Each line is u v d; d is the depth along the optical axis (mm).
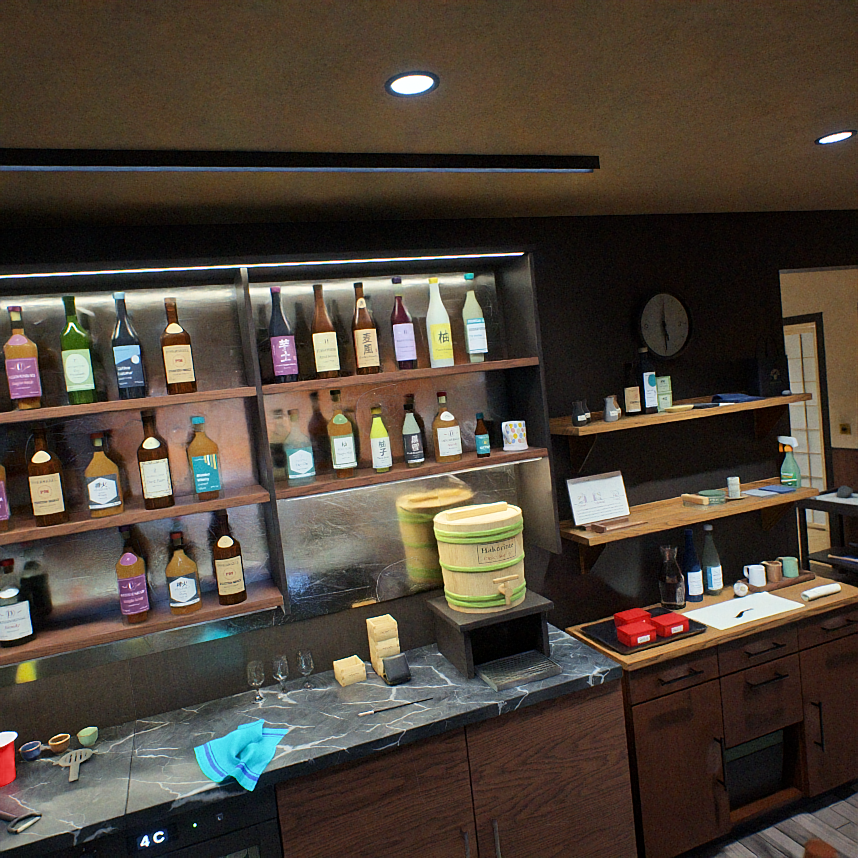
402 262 2257
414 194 2109
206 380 2177
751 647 2538
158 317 2121
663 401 2758
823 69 1478
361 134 1559
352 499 2358
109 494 1895
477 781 1985
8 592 1852
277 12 1025
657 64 1359
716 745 2492
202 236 2184
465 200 2250
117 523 1890
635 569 2821
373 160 1693
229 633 2225
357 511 2366
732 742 2519
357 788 1856
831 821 2642
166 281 2130
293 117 1421
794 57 1398
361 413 2361
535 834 2060
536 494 2484
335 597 2347
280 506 2271
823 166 2325
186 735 1998
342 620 2362
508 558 2198
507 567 2199
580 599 2730
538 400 2382
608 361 2744
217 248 2202
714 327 2931
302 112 1401
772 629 2573
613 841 2162
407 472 2188
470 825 1981
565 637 2408
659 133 1785
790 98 1633
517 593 2236
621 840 2173
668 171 2169
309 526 2308
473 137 1660
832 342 5252
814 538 5690
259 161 1596
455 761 1958
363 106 1404
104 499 1888
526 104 1490
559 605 2696
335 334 2125
